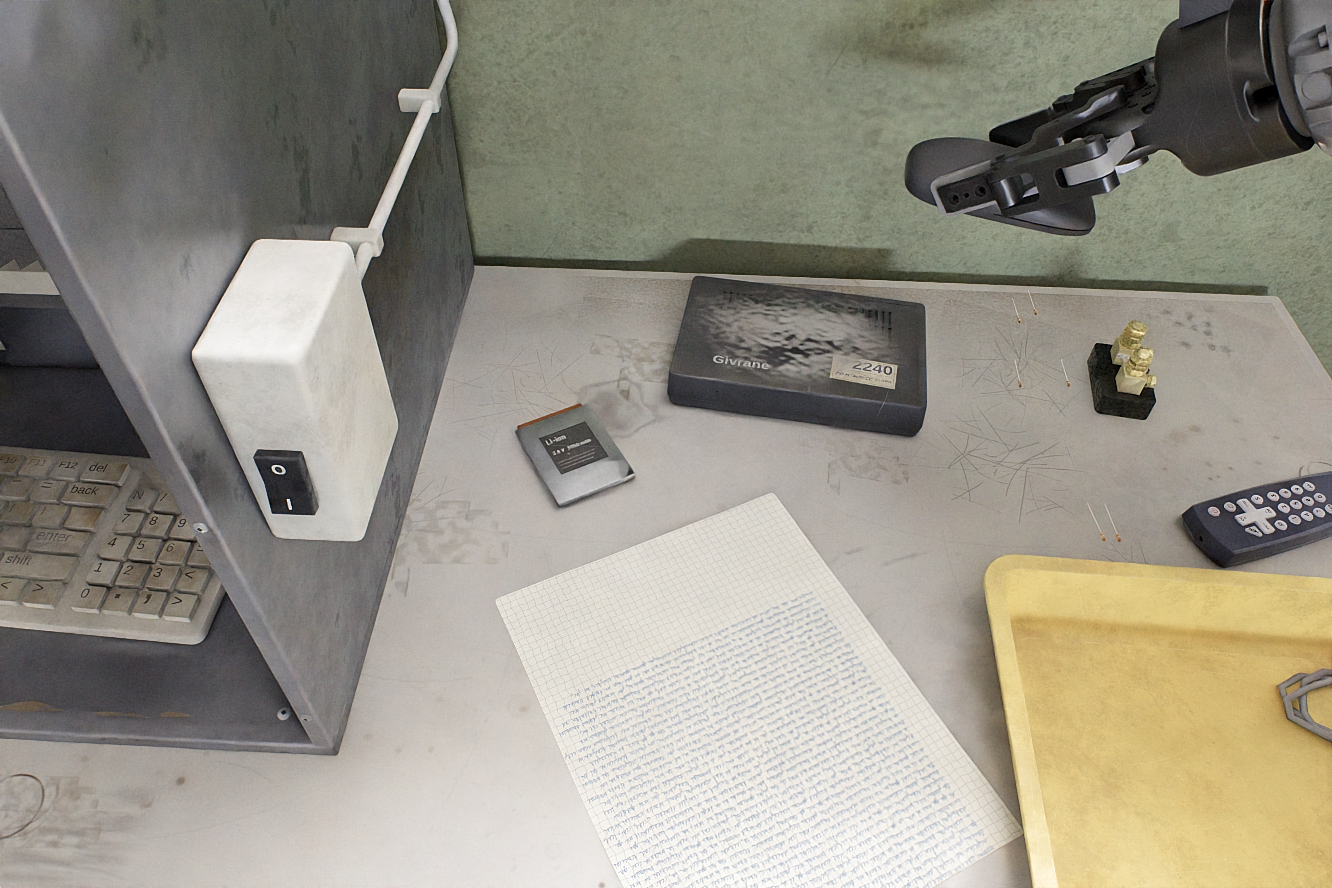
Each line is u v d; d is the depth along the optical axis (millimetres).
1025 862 523
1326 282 890
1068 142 472
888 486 709
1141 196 830
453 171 779
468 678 593
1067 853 521
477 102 787
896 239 872
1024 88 762
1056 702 584
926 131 793
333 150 512
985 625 627
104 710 560
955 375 794
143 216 333
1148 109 431
